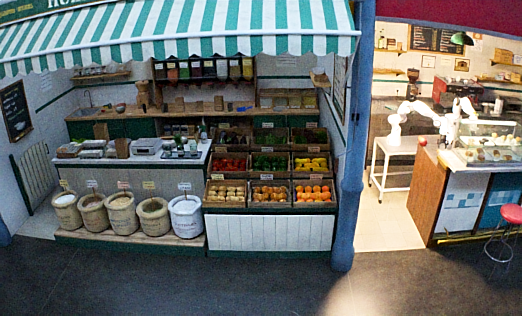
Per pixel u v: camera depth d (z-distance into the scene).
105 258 3.612
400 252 3.573
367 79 2.555
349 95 2.903
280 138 4.004
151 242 3.639
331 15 2.198
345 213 3.112
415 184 4.012
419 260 3.426
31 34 2.378
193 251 3.640
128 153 3.746
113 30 2.263
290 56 5.196
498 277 2.987
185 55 2.248
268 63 5.265
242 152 3.771
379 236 3.846
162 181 3.833
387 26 4.873
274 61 5.246
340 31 2.114
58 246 3.748
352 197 3.016
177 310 3.002
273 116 5.068
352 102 2.685
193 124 5.530
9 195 3.855
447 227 3.472
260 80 5.388
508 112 4.898
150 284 3.291
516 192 3.231
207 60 5.266
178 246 3.622
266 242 3.542
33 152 4.319
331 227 3.418
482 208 3.332
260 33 2.150
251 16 2.223
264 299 3.121
